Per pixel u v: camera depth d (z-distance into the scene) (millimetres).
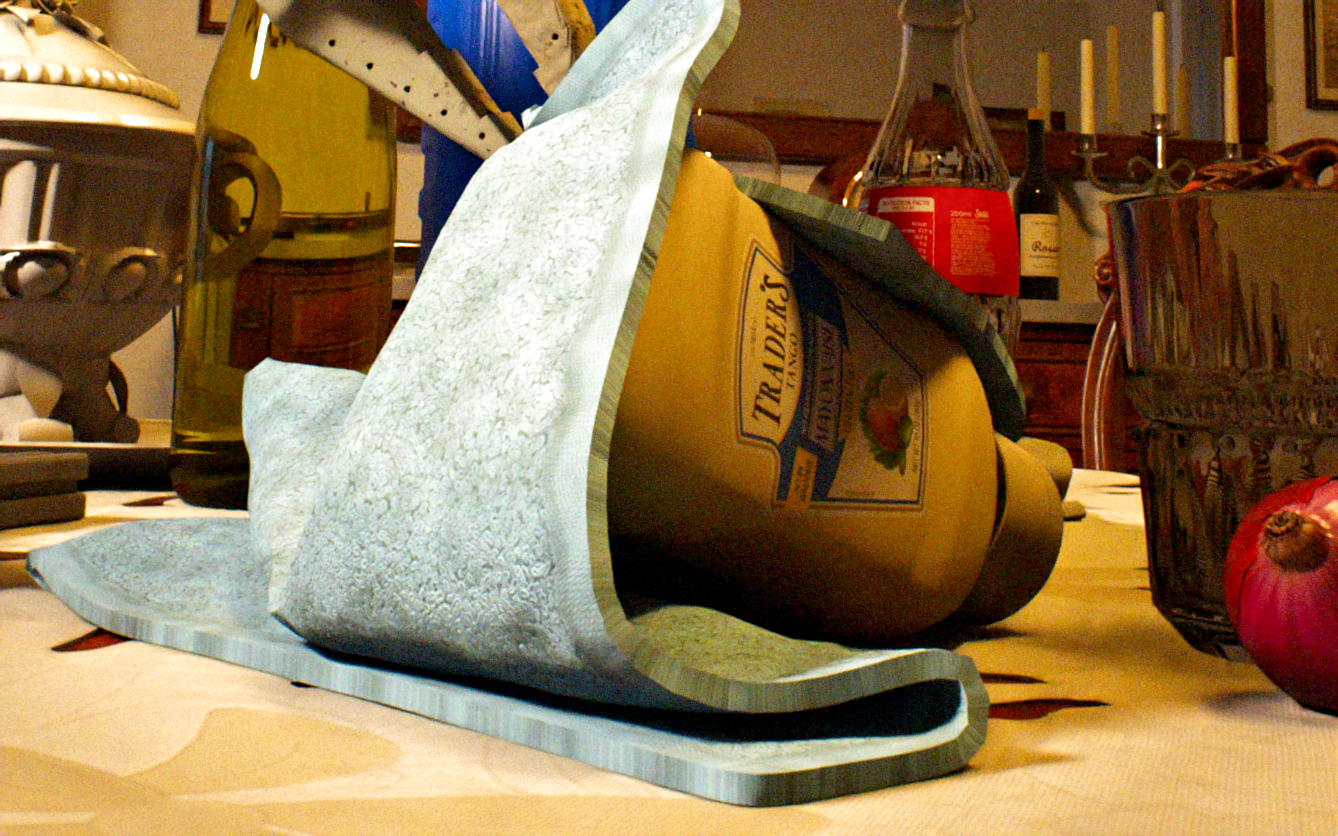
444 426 319
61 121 779
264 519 392
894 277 401
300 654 345
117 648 374
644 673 276
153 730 297
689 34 389
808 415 376
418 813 249
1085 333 2695
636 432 339
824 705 284
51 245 784
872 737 285
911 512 394
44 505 609
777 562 381
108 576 417
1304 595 331
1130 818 258
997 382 447
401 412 330
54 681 336
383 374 345
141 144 803
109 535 438
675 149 344
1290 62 3426
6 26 838
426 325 347
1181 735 317
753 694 281
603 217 336
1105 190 3183
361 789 262
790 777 260
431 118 440
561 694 299
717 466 354
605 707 303
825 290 394
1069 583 531
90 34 862
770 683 282
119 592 408
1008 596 429
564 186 352
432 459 316
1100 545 645
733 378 361
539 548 289
